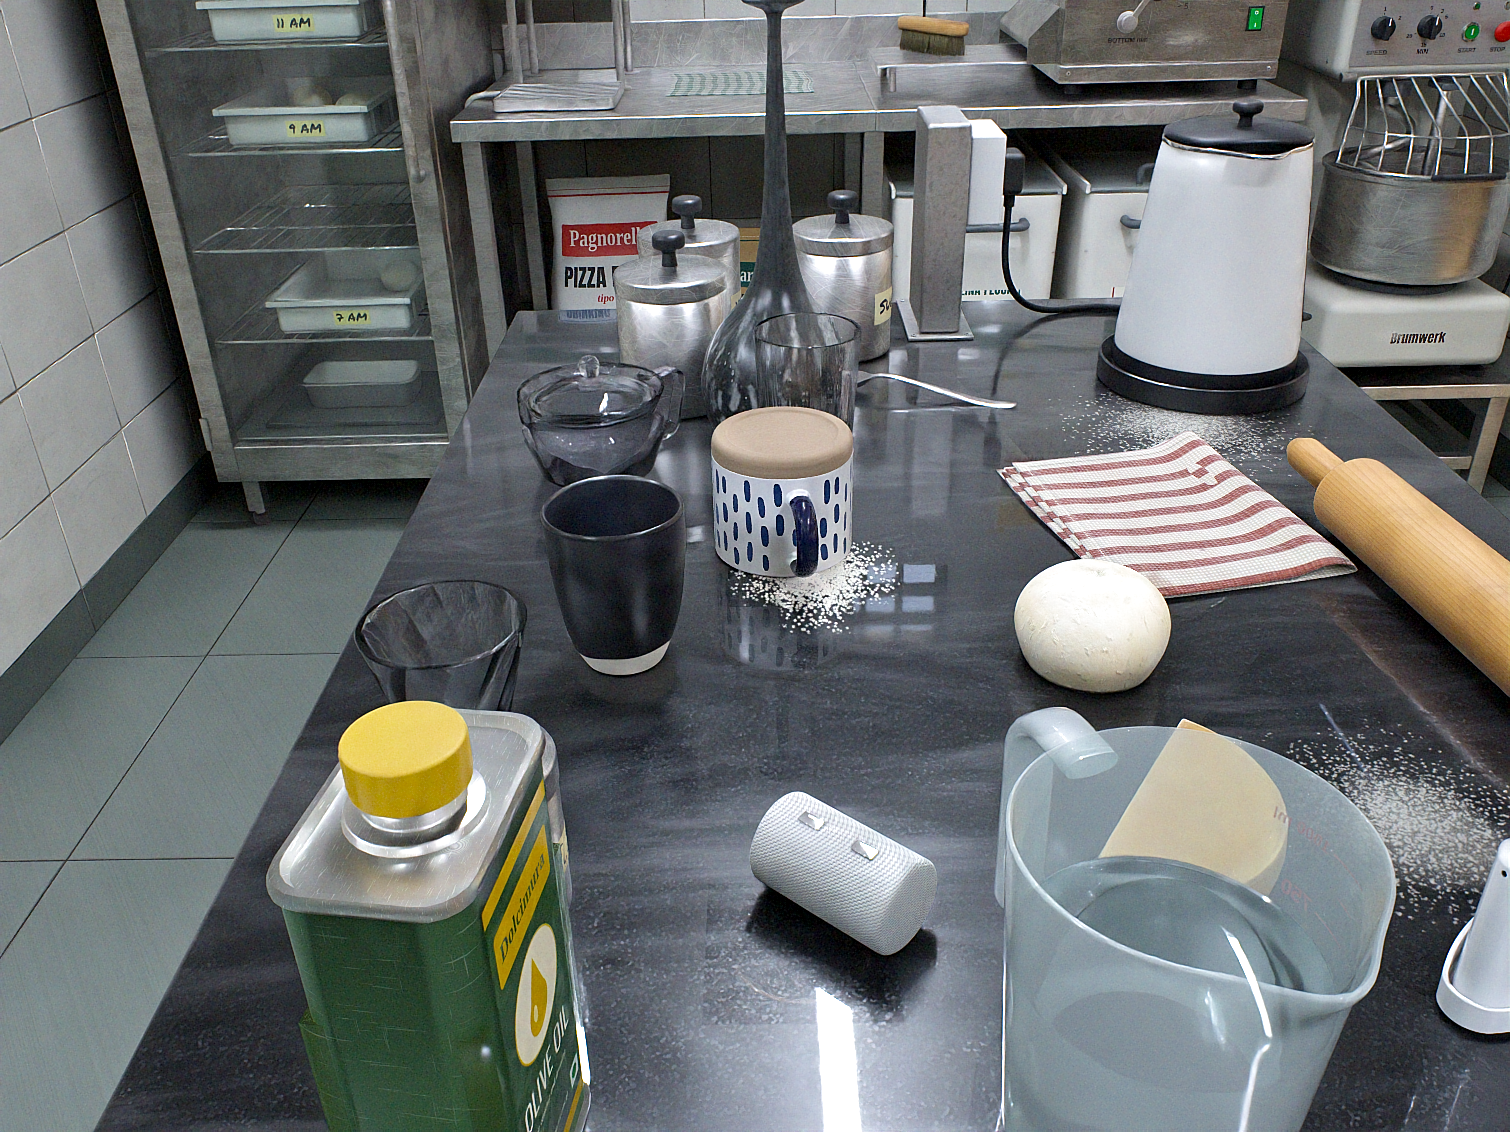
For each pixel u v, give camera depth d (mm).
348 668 775
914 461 1016
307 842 374
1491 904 495
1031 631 733
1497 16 2483
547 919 429
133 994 1687
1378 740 687
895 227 2530
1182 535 884
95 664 2393
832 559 864
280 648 2425
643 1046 523
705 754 692
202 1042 531
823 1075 508
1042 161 2667
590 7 2934
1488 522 901
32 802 2042
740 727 712
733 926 580
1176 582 828
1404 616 796
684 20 2912
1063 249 2704
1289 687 732
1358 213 2535
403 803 364
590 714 727
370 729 377
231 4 2346
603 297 2862
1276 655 761
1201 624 794
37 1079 1572
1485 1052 510
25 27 2288
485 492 987
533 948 415
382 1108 391
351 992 367
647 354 1076
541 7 2935
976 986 546
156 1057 524
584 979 555
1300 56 2708
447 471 1022
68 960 1742
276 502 2985
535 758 402
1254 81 2480
